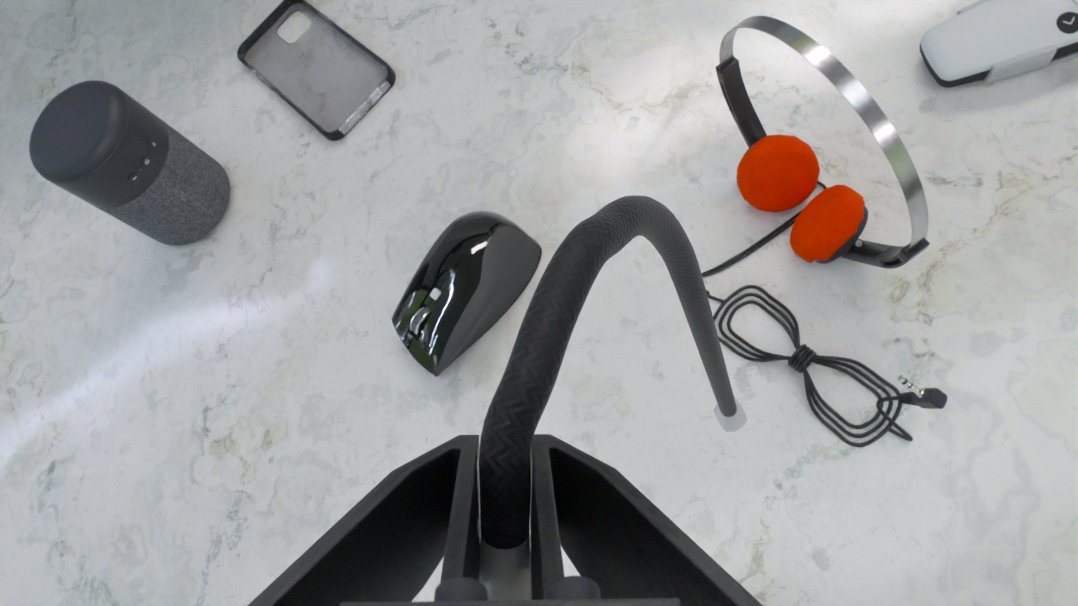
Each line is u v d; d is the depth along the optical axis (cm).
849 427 43.7
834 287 46.6
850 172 48.7
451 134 58.8
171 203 57.3
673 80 54.7
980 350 43.1
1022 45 45.8
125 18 74.9
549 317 10.7
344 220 58.9
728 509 44.1
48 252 67.1
